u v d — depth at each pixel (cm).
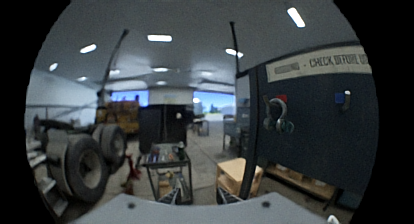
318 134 14.2
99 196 74.0
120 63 572.8
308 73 15.0
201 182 172.2
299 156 19.3
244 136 228.5
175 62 751.8
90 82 675.7
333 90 8.9
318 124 14.3
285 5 105.3
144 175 176.2
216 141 450.8
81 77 474.2
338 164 6.8
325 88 11.1
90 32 140.2
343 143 6.5
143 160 242.3
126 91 1315.5
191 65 831.2
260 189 134.5
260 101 34.0
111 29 212.9
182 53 615.9
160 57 636.4
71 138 56.0
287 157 23.3
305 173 16.3
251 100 37.2
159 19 271.1
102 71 576.7
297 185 94.2
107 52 371.2
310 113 16.5
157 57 628.8
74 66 270.4
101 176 100.4
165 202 8.3
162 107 270.3
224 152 321.3
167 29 352.2
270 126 26.2
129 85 1130.2
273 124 24.7
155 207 5.1
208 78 1211.1
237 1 176.8
